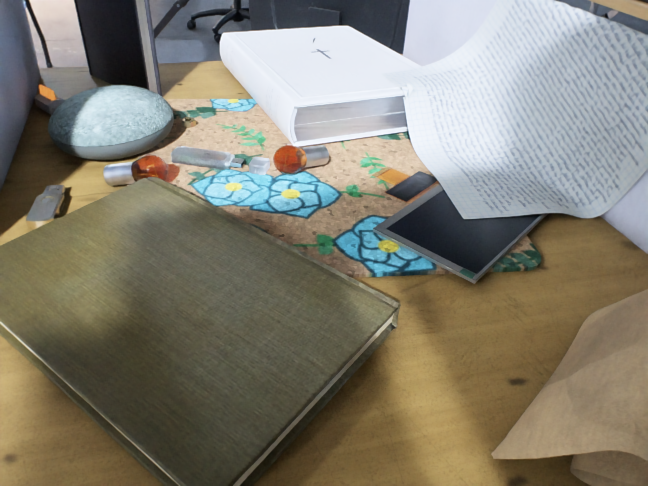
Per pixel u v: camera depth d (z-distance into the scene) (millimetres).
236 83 574
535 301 305
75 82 557
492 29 466
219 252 297
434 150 448
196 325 252
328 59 522
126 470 213
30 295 263
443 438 230
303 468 216
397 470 217
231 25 3647
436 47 584
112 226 312
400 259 328
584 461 205
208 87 561
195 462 197
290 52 537
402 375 258
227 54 573
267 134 466
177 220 319
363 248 335
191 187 387
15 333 244
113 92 421
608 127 361
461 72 484
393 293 306
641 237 351
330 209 371
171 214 324
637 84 330
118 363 232
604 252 347
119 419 210
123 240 302
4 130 406
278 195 383
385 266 321
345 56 533
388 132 470
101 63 551
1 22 437
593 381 206
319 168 419
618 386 194
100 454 218
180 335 247
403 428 234
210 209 333
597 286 319
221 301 266
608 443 177
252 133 466
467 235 347
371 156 439
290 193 386
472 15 509
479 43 480
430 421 237
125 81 536
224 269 285
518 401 248
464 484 214
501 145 443
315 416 237
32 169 405
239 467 197
